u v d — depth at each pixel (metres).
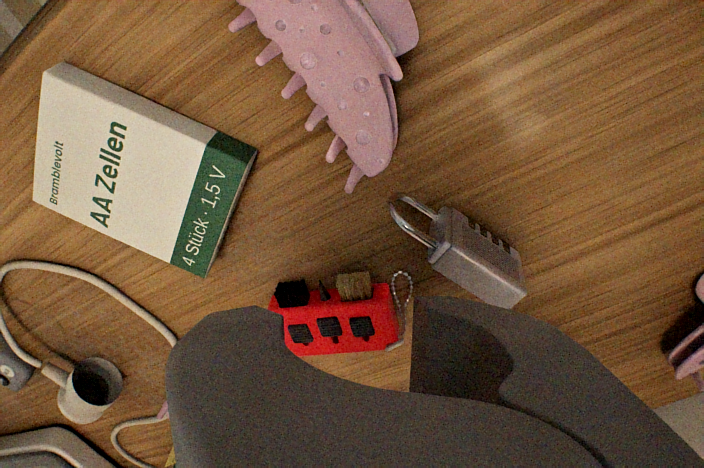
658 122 0.189
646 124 0.190
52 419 0.398
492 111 0.197
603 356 0.270
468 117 0.200
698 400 0.290
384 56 0.143
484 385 0.106
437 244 0.199
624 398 0.073
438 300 0.142
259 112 0.210
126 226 0.234
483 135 0.204
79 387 0.342
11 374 0.332
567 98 0.189
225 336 0.105
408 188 0.223
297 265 0.257
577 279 0.240
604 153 0.200
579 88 0.186
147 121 0.200
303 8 0.157
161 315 0.294
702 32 0.165
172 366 0.088
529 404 0.073
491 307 0.128
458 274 0.200
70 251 0.273
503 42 0.181
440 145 0.209
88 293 0.292
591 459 0.059
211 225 0.227
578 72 0.183
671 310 0.245
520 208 0.221
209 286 0.274
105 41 0.198
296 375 0.083
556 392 0.076
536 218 0.223
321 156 0.219
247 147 0.216
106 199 0.226
